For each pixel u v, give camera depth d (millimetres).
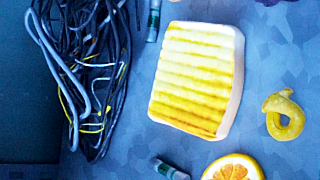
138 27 470
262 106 326
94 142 496
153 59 449
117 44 452
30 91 534
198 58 373
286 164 319
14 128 522
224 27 355
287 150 321
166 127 423
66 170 552
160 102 403
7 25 498
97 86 519
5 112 510
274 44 341
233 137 361
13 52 509
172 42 399
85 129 509
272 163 329
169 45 402
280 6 341
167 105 396
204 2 405
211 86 358
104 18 491
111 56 481
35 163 550
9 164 513
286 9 336
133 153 455
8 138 516
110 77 454
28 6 517
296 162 313
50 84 557
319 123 303
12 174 524
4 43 498
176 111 385
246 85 358
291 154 317
